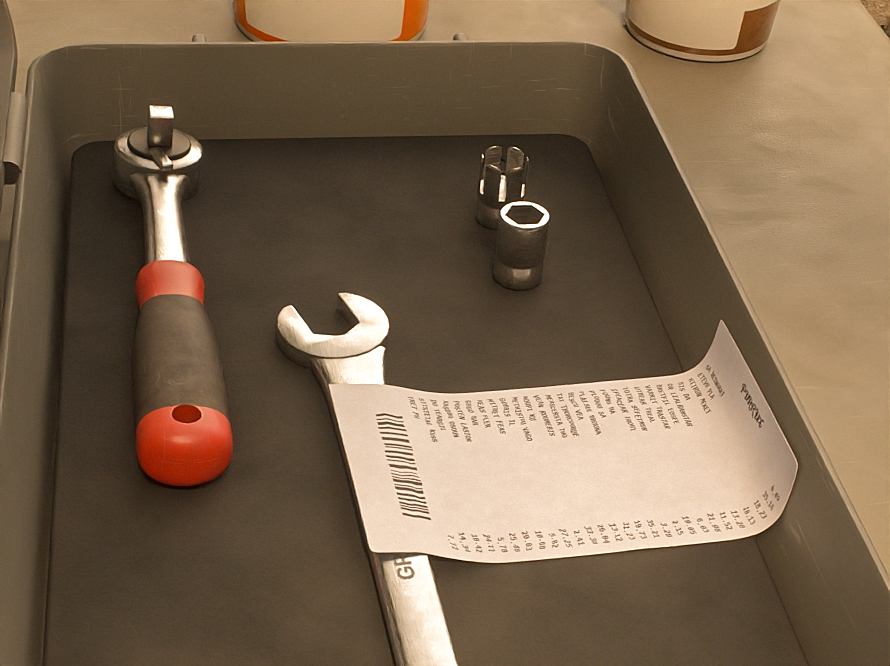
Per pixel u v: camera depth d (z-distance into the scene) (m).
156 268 0.557
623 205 0.656
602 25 0.844
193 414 0.497
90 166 0.643
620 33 0.838
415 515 0.487
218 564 0.475
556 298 0.595
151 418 0.491
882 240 0.698
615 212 0.645
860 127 0.777
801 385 0.613
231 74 0.661
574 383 0.556
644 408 0.547
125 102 0.659
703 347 0.566
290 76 0.665
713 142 0.755
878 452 0.585
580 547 0.491
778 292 0.661
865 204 0.721
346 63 0.666
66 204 0.656
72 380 0.537
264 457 0.514
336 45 0.662
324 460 0.515
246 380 0.544
